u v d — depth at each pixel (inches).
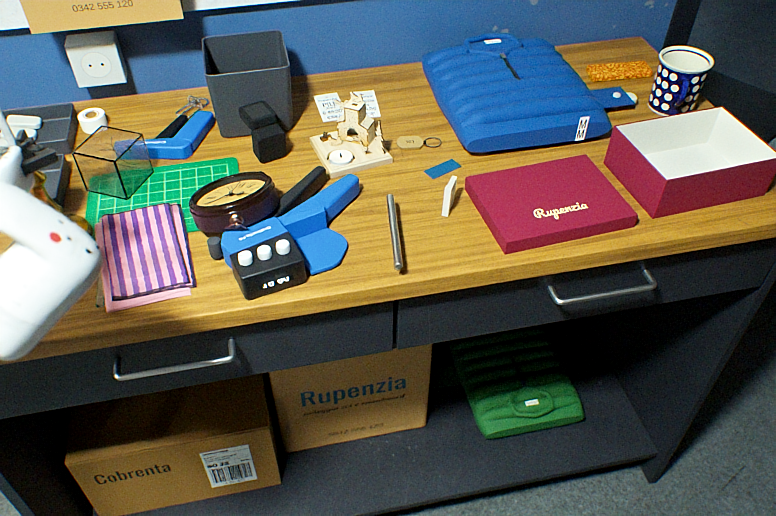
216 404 57.06
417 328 42.30
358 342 42.05
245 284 36.13
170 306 36.87
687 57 48.80
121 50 49.60
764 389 74.73
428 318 41.83
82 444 54.55
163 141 45.93
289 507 60.88
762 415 72.43
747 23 135.25
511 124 45.06
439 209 42.28
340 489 62.03
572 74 49.20
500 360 68.46
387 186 43.92
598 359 71.99
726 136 44.87
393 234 38.70
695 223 41.12
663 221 41.27
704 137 46.28
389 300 38.70
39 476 50.05
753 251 43.94
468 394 67.08
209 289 37.72
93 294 37.55
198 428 55.46
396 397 61.96
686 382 57.93
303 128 48.65
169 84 52.19
